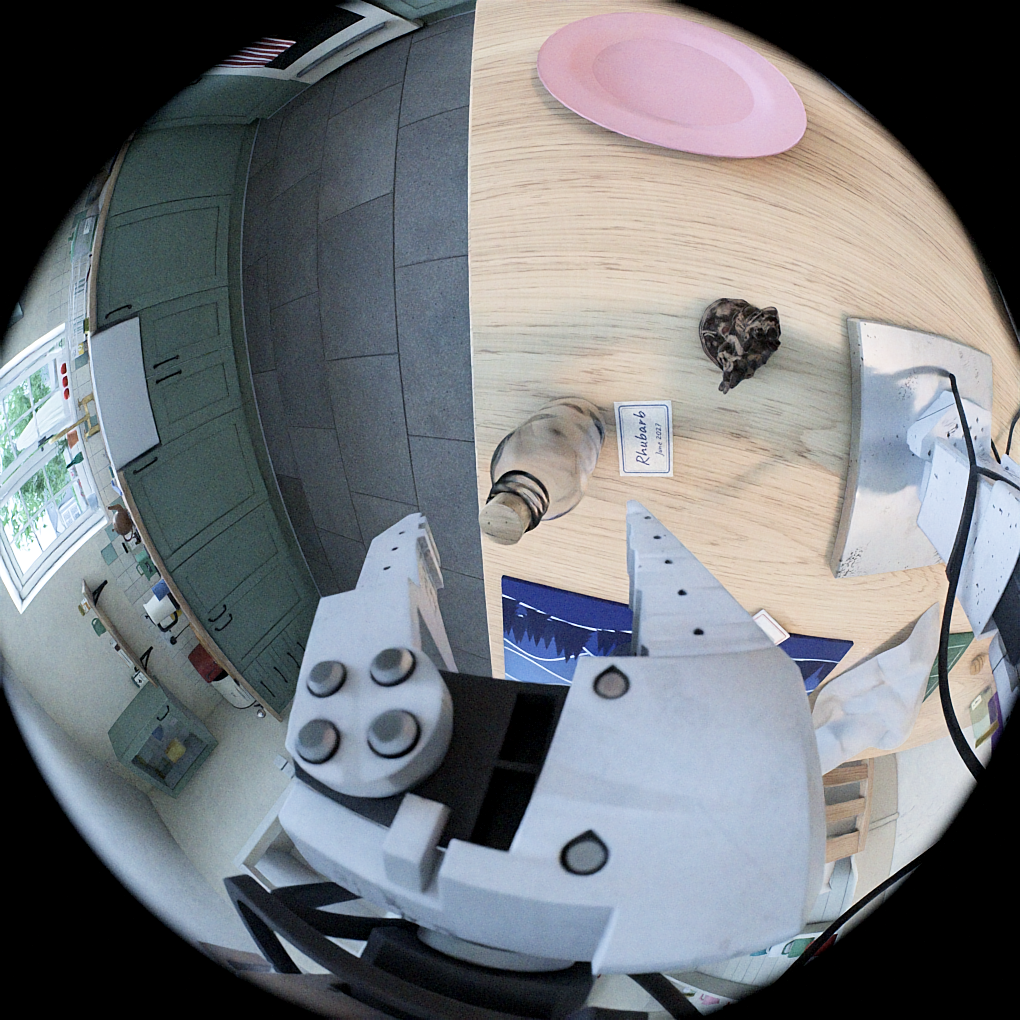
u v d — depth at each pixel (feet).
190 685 4.841
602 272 0.452
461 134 1.839
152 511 3.085
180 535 3.655
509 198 0.421
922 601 0.398
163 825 1.899
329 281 3.200
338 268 3.072
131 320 1.874
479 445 0.706
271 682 5.628
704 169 0.276
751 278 0.357
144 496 2.914
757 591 0.622
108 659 2.722
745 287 0.371
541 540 0.771
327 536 5.809
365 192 2.435
